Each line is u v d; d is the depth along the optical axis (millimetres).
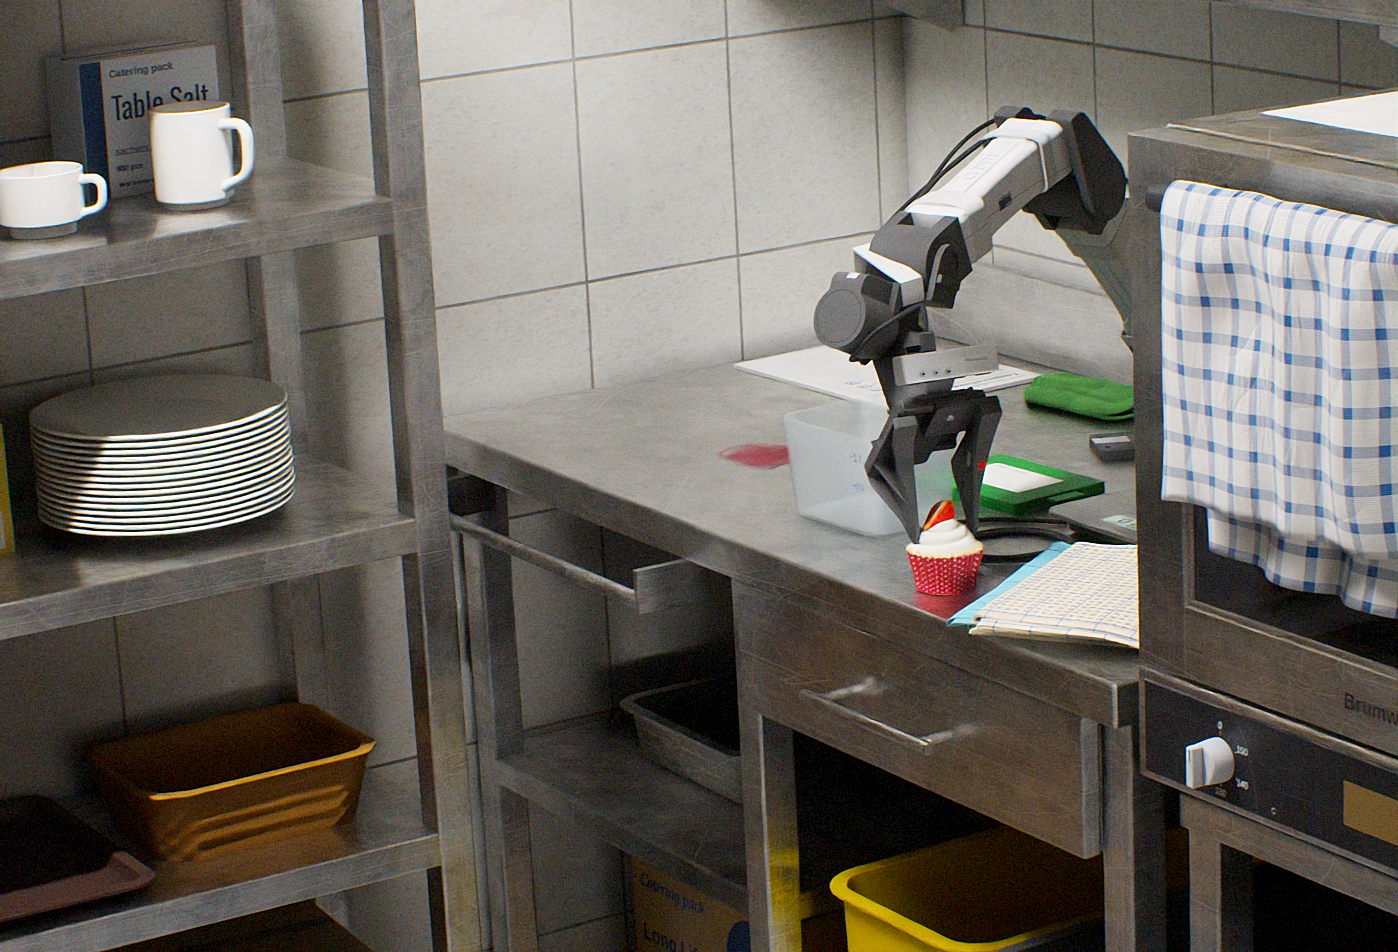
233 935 3766
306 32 3811
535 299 4024
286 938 3752
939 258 3260
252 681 3922
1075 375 3921
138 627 3835
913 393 3237
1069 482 3542
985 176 3344
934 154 4213
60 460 3509
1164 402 2749
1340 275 2535
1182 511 2864
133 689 3845
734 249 4153
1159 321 2845
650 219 4085
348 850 3626
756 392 4023
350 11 3834
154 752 3760
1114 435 3718
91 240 3371
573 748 4055
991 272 4127
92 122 3552
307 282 3868
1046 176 3389
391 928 4075
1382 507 2550
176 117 3465
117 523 3505
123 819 3672
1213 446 2710
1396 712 2683
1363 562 2629
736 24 4097
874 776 3915
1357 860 2752
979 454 3240
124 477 3507
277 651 3932
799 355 4162
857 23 4186
